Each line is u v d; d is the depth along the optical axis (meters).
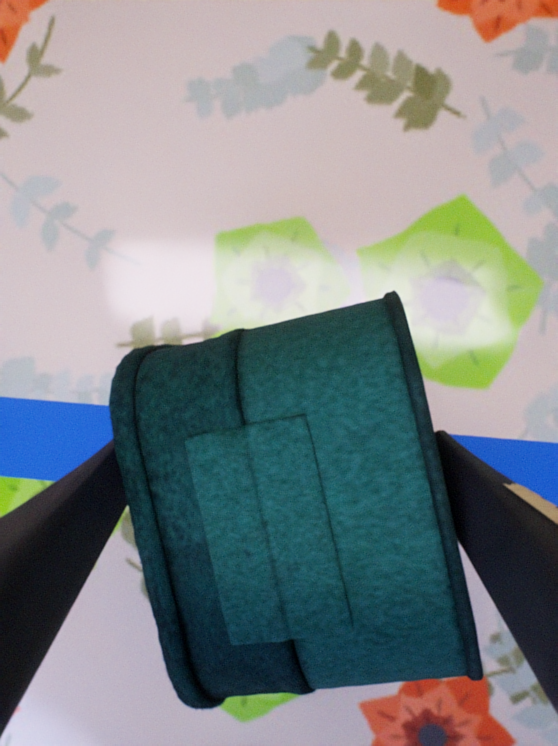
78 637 0.194
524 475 0.178
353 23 0.177
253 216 0.182
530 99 0.174
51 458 0.192
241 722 0.190
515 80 0.174
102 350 0.189
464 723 0.184
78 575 0.102
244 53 0.180
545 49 0.173
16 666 0.078
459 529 0.117
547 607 0.079
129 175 0.185
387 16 0.176
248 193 0.182
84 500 0.106
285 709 0.189
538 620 0.081
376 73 0.177
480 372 0.178
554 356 0.176
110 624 0.193
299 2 0.178
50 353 0.190
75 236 0.188
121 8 0.183
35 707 0.196
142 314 0.187
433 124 0.176
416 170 0.177
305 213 0.181
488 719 0.183
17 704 0.079
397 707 0.185
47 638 0.089
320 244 0.181
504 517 0.095
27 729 0.197
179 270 0.185
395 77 0.177
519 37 0.173
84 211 0.187
